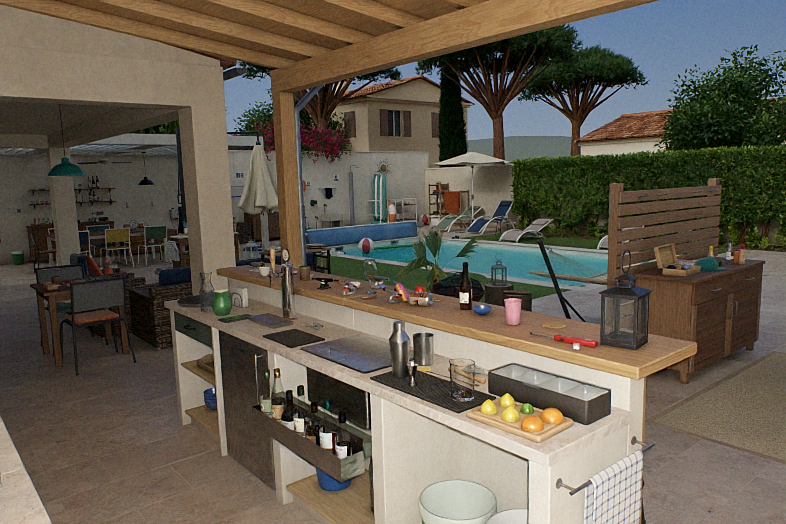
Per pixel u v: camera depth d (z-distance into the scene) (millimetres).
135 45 4681
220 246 5230
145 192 15696
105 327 6597
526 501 2465
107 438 4121
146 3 4046
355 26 4374
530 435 1842
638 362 2002
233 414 3578
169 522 3073
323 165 19089
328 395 2795
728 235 13629
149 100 4739
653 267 5262
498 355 2492
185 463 3718
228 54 5029
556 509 1830
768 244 12908
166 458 3793
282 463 3170
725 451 3669
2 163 13642
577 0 2977
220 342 3605
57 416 4544
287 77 5156
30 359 6085
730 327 5206
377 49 4196
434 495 2585
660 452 3680
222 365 3621
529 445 1815
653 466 3508
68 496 3363
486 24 3432
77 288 5458
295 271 4142
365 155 20101
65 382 5334
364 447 2479
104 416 4517
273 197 12225
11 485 1662
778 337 6092
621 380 2067
